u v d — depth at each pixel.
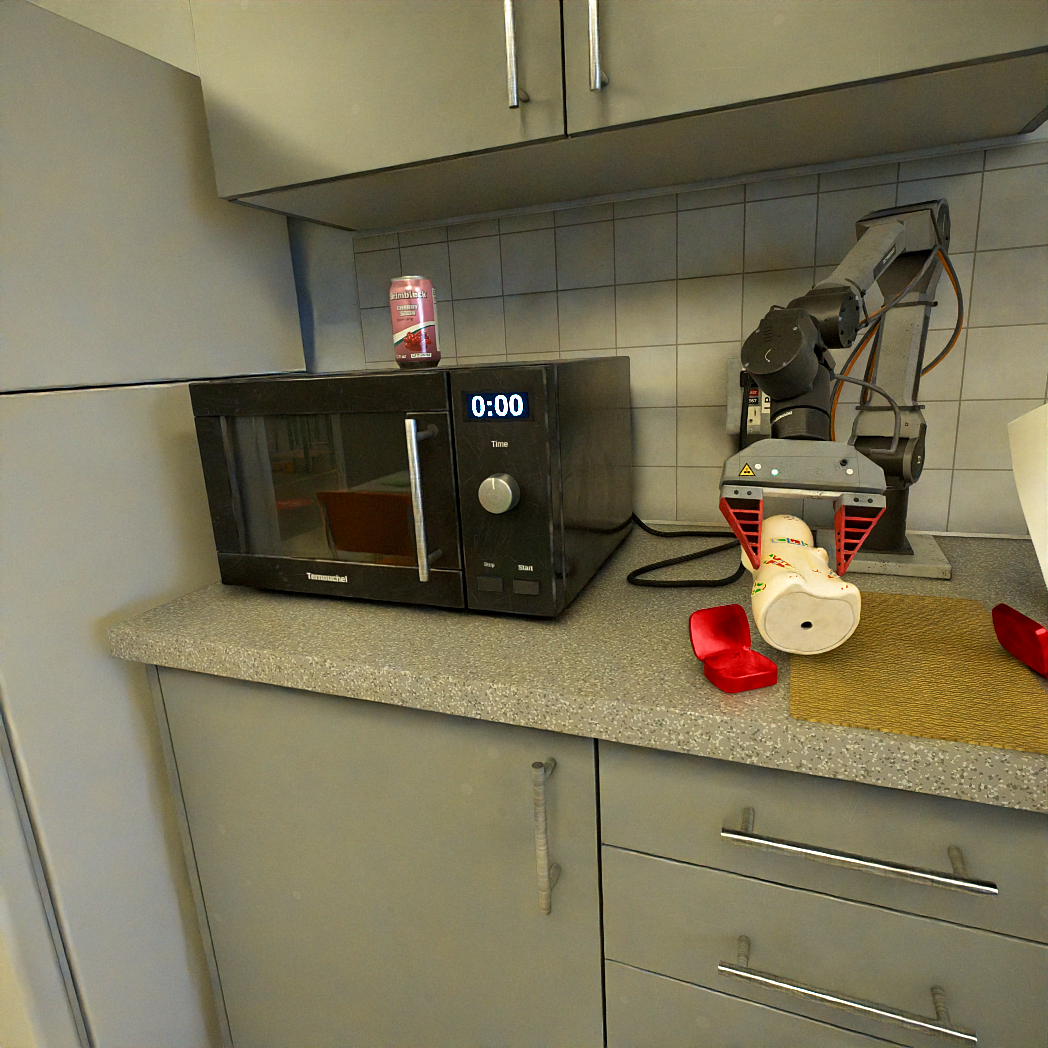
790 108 0.713
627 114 0.731
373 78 0.827
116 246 0.922
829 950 0.610
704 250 1.029
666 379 1.097
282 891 0.884
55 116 0.840
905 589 0.803
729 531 1.092
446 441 0.736
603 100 0.736
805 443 0.639
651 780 0.636
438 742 0.722
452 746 0.716
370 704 0.745
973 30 0.608
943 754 0.493
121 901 0.969
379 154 0.848
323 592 0.855
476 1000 0.797
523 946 0.748
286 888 0.879
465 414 0.718
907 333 0.854
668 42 0.700
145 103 0.955
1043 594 0.765
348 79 0.839
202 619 0.834
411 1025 0.853
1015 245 0.888
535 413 0.689
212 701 0.844
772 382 0.628
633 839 0.659
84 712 0.906
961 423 0.959
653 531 1.075
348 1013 0.895
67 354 0.866
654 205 1.040
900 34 0.628
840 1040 0.628
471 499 0.742
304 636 0.764
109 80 0.904
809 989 0.582
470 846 0.741
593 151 0.827
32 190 0.819
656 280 1.066
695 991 0.676
